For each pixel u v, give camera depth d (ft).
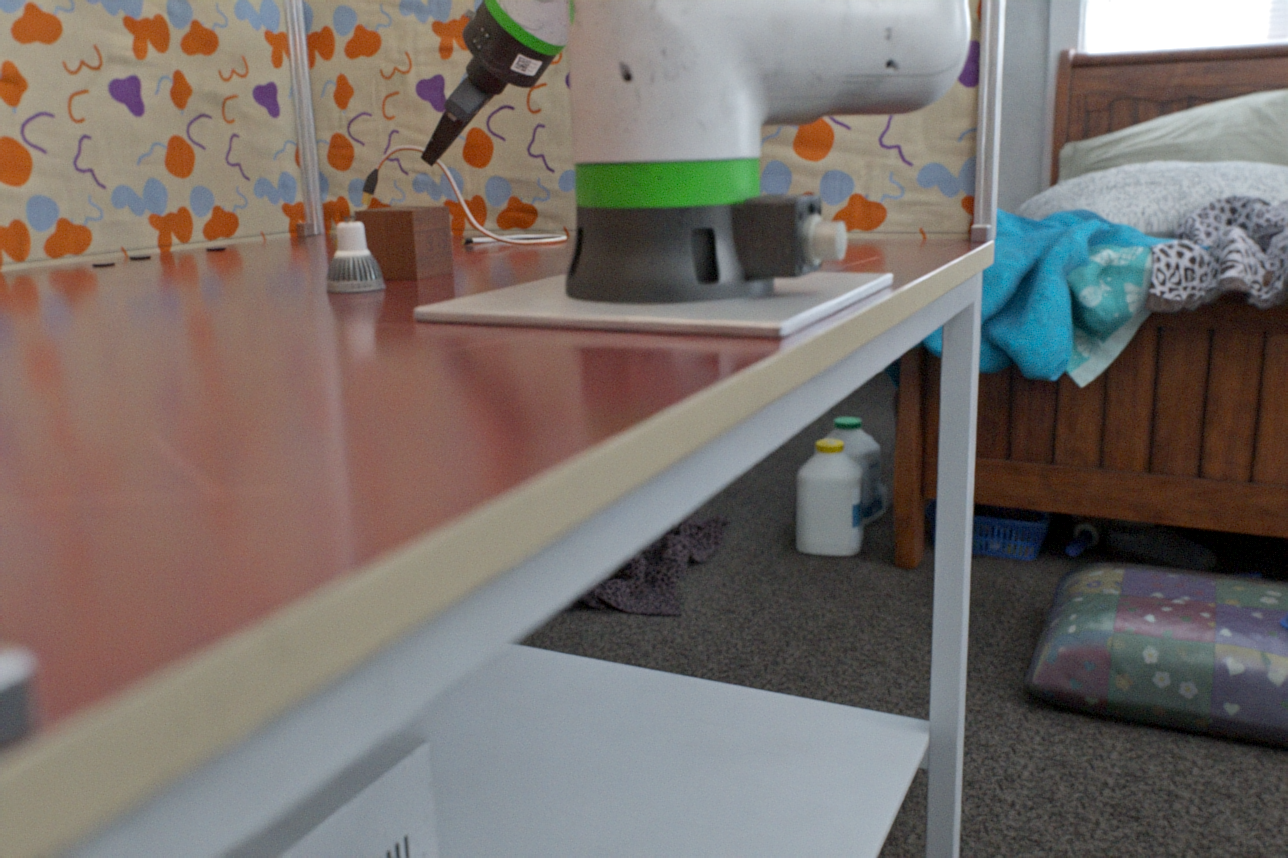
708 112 2.520
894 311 2.897
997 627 7.400
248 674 0.948
